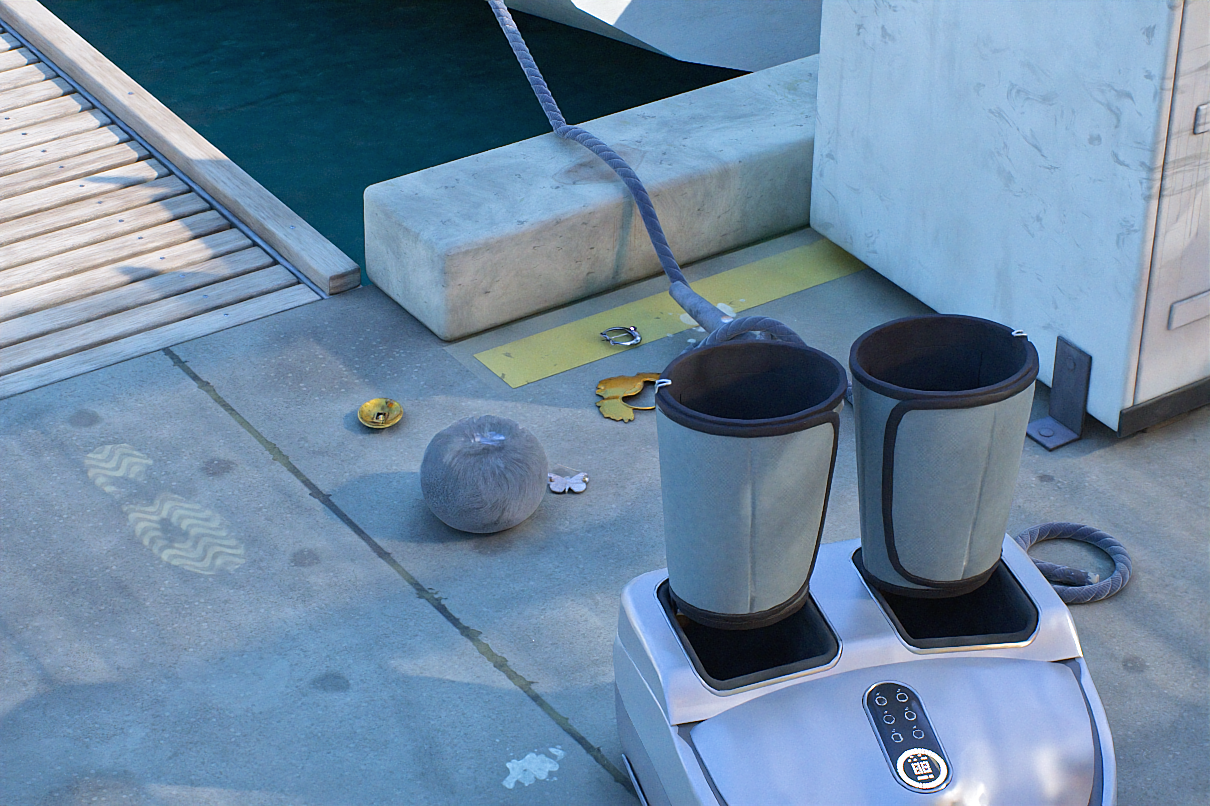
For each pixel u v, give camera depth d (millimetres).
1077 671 2518
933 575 2521
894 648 2494
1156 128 2922
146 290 3383
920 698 2462
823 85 3357
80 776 2668
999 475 2481
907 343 2521
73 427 3143
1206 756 2717
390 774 2677
